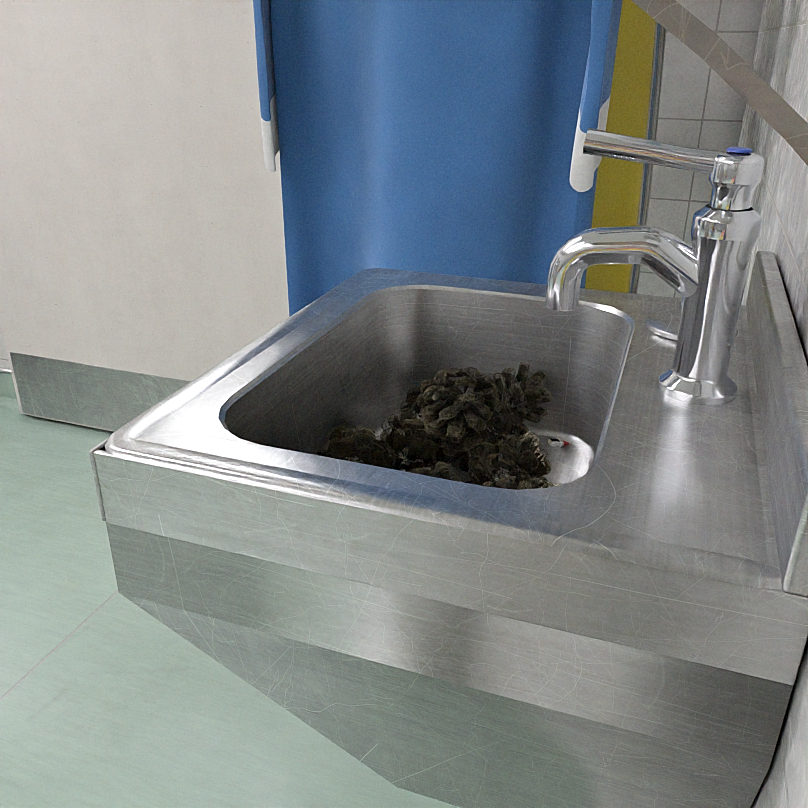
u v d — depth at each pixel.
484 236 0.929
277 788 1.184
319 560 0.396
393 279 0.722
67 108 1.855
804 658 0.330
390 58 0.881
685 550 0.338
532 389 0.649
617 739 0.383
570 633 0.363
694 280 0.459
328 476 0.396
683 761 0.376
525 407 0.710
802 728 0.315
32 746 1.252
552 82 0.868
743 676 0.340
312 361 0.581
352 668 0.428
